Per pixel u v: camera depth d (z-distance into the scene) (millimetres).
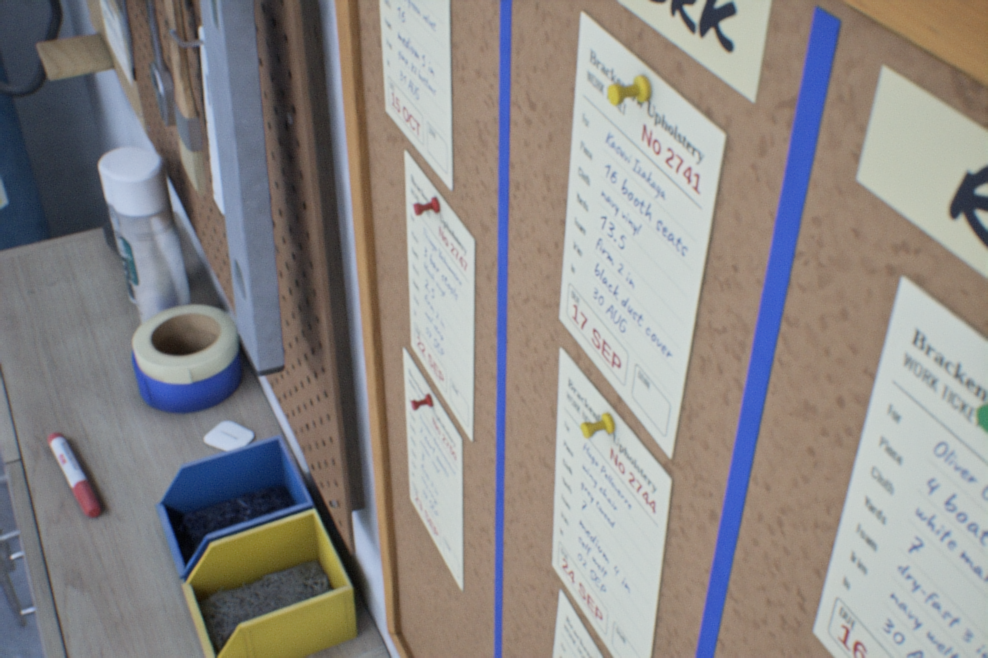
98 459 1328
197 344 1449
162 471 1314
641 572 500
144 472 1313
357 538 1130
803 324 346
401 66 609
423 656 947
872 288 313
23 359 1462
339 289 902
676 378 425
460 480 713
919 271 295
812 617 385
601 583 546
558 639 624
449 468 728
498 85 504
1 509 2478
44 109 2635
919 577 326
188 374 1346
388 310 764
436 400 714
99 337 1495
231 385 1405
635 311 440
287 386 1112
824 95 309
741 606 428
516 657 708
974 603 308
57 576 1200
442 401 707
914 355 303
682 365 418
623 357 460
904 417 313
